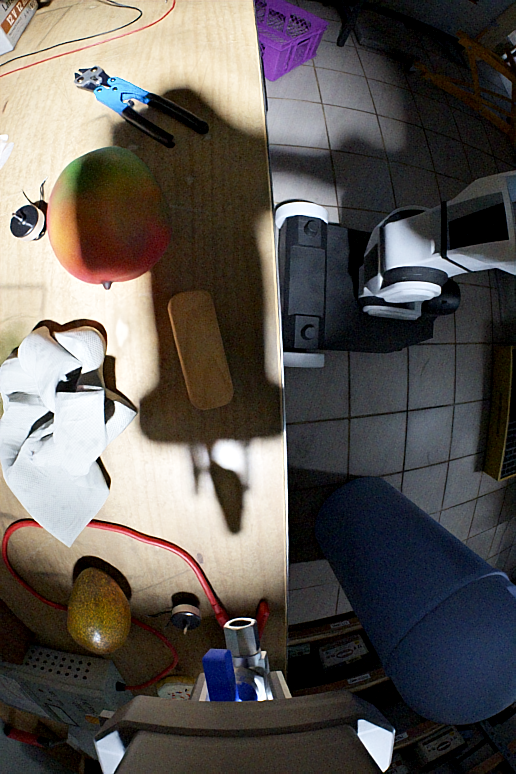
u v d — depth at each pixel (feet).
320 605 4.514
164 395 0.867
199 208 0.814
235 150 0.802
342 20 3.241
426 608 1.841
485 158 3.957
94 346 0.751
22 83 0.622
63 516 0.803
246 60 0.749
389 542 2.783
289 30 3.206
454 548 2.355
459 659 1.300
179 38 0.695
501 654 1.142
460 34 2.160
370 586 2.533
